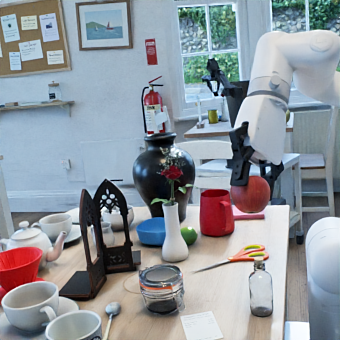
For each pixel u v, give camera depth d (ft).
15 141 13.028
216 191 3.753
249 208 2.328
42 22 11.759
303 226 10.050
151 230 3.762
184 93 11.551
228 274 2.936
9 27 12.048
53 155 12.801
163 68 11.246
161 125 11.189
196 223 3.954
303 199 11.932
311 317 2.721
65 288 2.861
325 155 10.358
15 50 12.202
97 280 2.867
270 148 2.432
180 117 11.424
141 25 11.110
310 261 2.378
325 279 2.303
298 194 8.815
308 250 2.512
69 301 2.675
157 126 10.064
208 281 2.870
